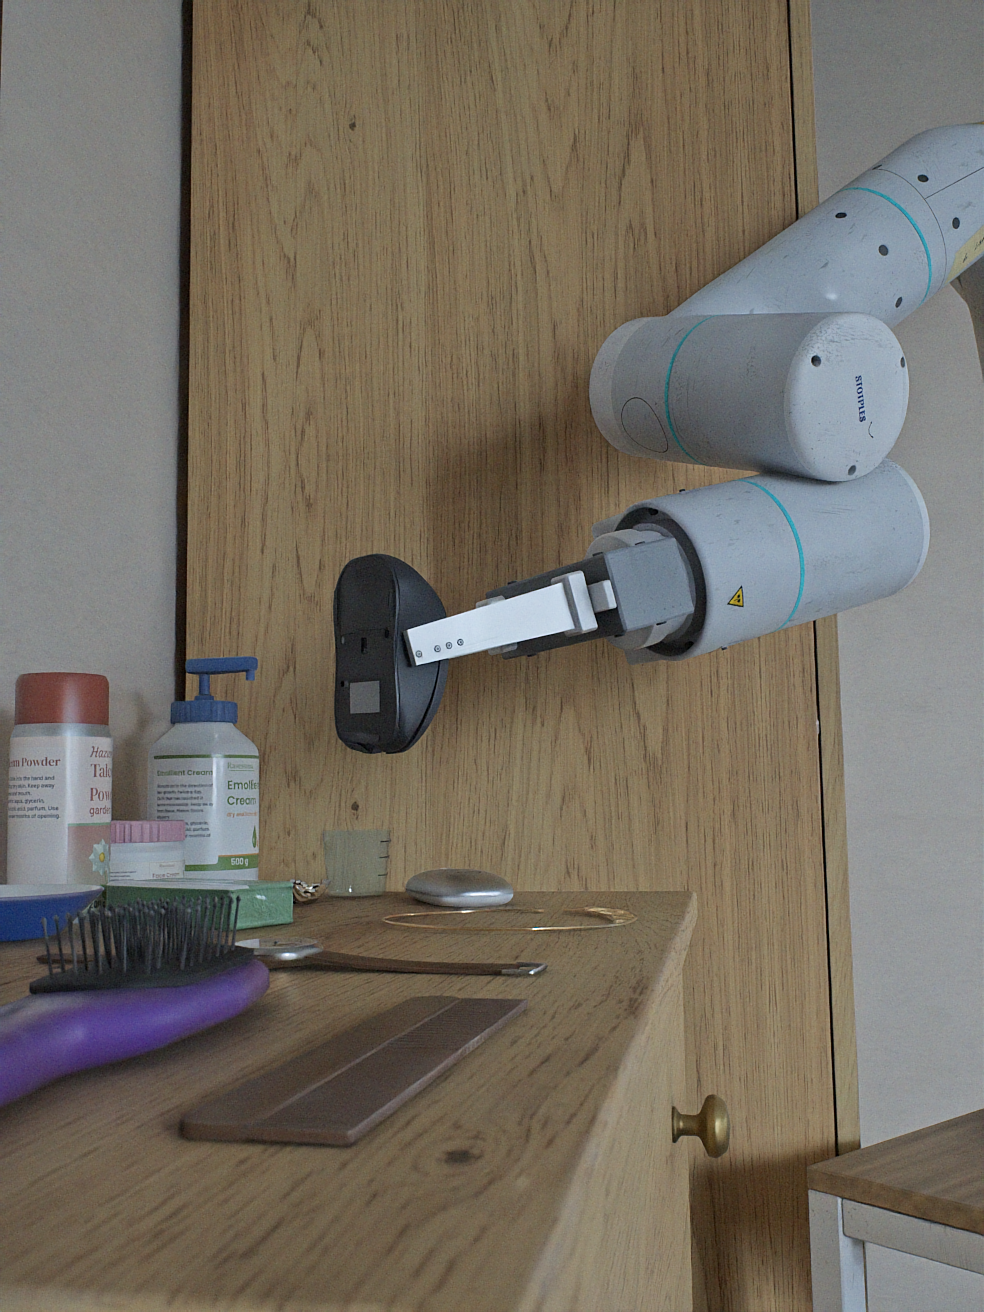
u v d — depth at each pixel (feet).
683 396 2.701
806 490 2.568
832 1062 3.420
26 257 3.127
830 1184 2.950
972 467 6.523
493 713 3.615
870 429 2.544
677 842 3.485
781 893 3.421
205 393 3.880
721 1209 3.367
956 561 6.490
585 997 1.494
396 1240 0.681
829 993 3.442
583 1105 0.972
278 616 3.763
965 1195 2.765
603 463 3.631
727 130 3.665
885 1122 6.279
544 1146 0.860
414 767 3.641
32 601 3.100
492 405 3.709
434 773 3.629
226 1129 0.885
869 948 6.376
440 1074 1.074
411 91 3.858
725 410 2.603
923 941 6.332
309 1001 1.495
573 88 3.764
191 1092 1.036
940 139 3.083
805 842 3.423
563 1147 0.857
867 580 2.630
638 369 2.824
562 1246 0.689
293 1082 1.006
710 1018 3.422
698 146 3.676
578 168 3.736
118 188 3.624
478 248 3.767
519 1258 0.652
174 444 3.936
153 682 3.735
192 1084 1.065
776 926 3.415
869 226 2.931
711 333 2.686
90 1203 0.752
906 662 6.484
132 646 3.611
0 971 1.807
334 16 3.931
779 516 2.499
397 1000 1.493
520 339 3.714
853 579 2.600
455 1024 1.265
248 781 3.151
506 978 1.661
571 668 3.588
